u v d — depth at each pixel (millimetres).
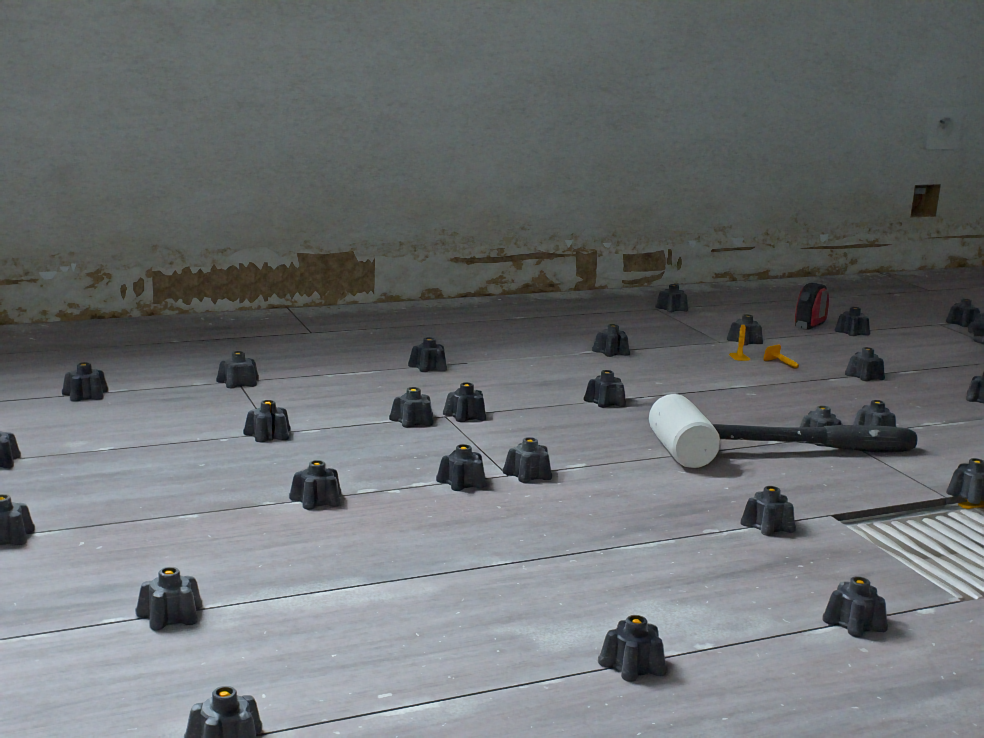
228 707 913
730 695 1023
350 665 1038
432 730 957
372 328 1979
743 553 1275
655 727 975
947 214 2561
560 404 1680
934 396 1789
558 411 1653
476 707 989
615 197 2250
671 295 2155
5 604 1106
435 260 2147
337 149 2025
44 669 1011
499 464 1469
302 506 1327
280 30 1934
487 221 2166
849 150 2418
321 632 1087
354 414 1605
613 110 2197
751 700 1017
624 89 2193
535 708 992
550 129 2161
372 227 2088
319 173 2025
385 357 1839
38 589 1135
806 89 2339
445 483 1409
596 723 976
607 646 1050
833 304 2266
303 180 2019
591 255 2262
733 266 2393
